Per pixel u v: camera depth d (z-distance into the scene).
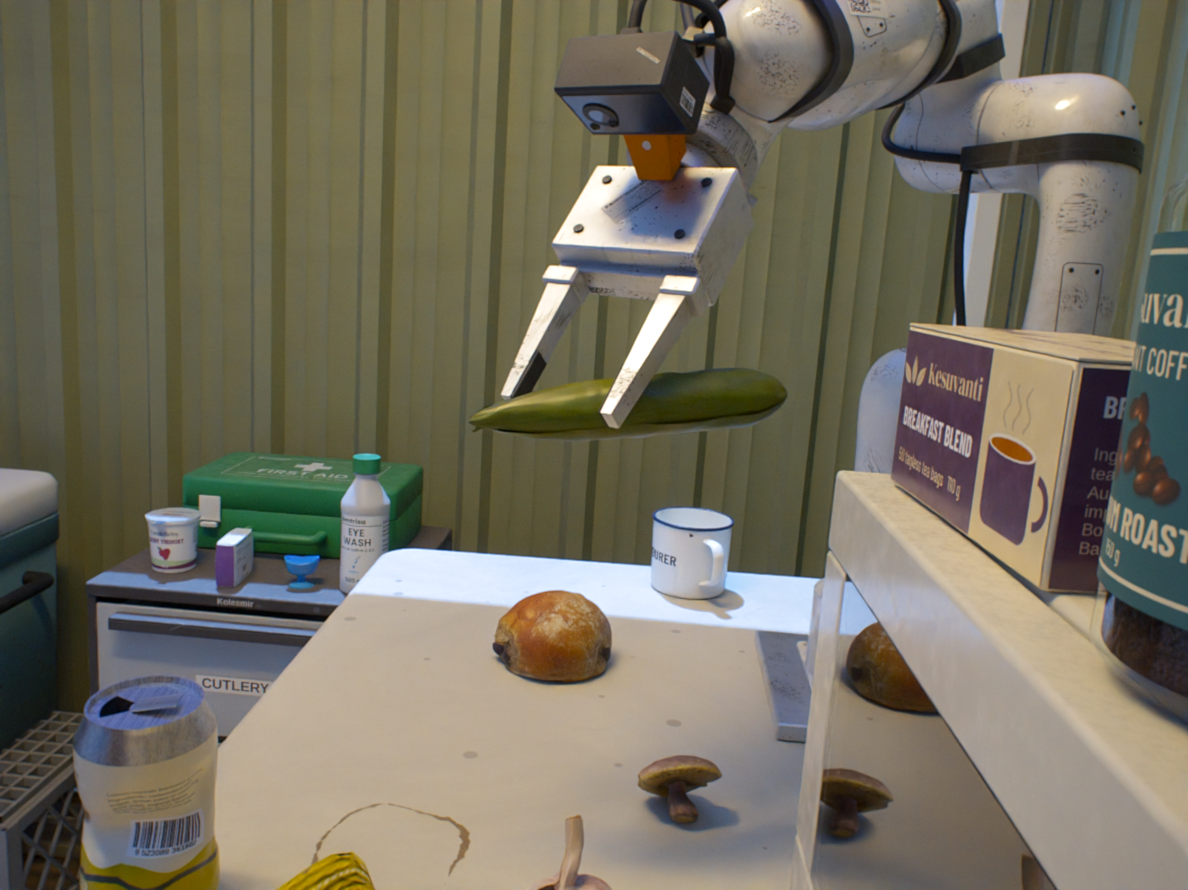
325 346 1.712
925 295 1.614
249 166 1.664
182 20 1.626
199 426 1.751
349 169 1.655
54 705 1.635
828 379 1.673
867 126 1.594
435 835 0.587
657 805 0.635
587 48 0.502
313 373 1.724
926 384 0.402
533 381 0.525
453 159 1.642
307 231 1.675
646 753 0.701
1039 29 1.521
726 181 0.526
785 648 0.875
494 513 1.751
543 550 1.759
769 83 0.530
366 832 0.586
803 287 1.631
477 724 0.728
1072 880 0.208
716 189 0.525
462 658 0.844
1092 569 0.292
